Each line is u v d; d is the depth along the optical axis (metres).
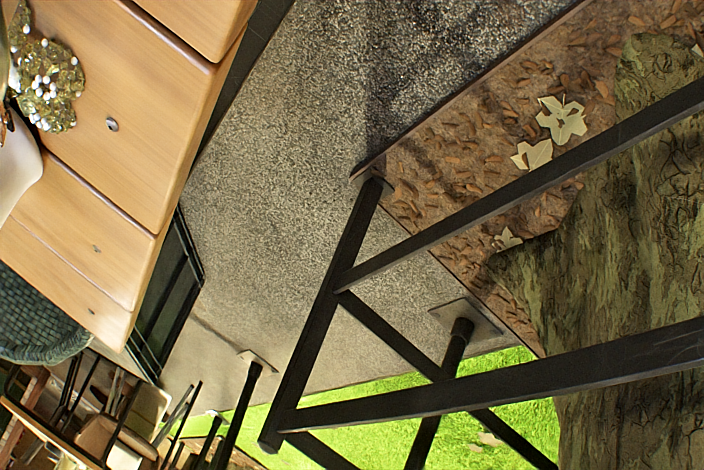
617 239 1.001
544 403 1.949
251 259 2.079
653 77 0.890
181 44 0.194
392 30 1.139
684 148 0.850
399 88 1.239
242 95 1.469
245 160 1.666
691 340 0.482
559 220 1.286
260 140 1.571
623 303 0.949
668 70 0.874
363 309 1.372
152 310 2.035
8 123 0.252
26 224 0.401
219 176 1.784
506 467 2.513
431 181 1.375
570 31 0.955
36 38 0.225
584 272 1.182
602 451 0.891
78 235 0.363
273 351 2.622
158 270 2.014
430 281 1.702
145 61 0.206
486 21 1.033
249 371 2.783
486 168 1.275
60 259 0.420
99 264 0.383
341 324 2.138
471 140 1.237
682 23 0.842
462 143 1.255
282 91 1.398
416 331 1.943
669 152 0.865
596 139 0.768
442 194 1.394
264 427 1.190
